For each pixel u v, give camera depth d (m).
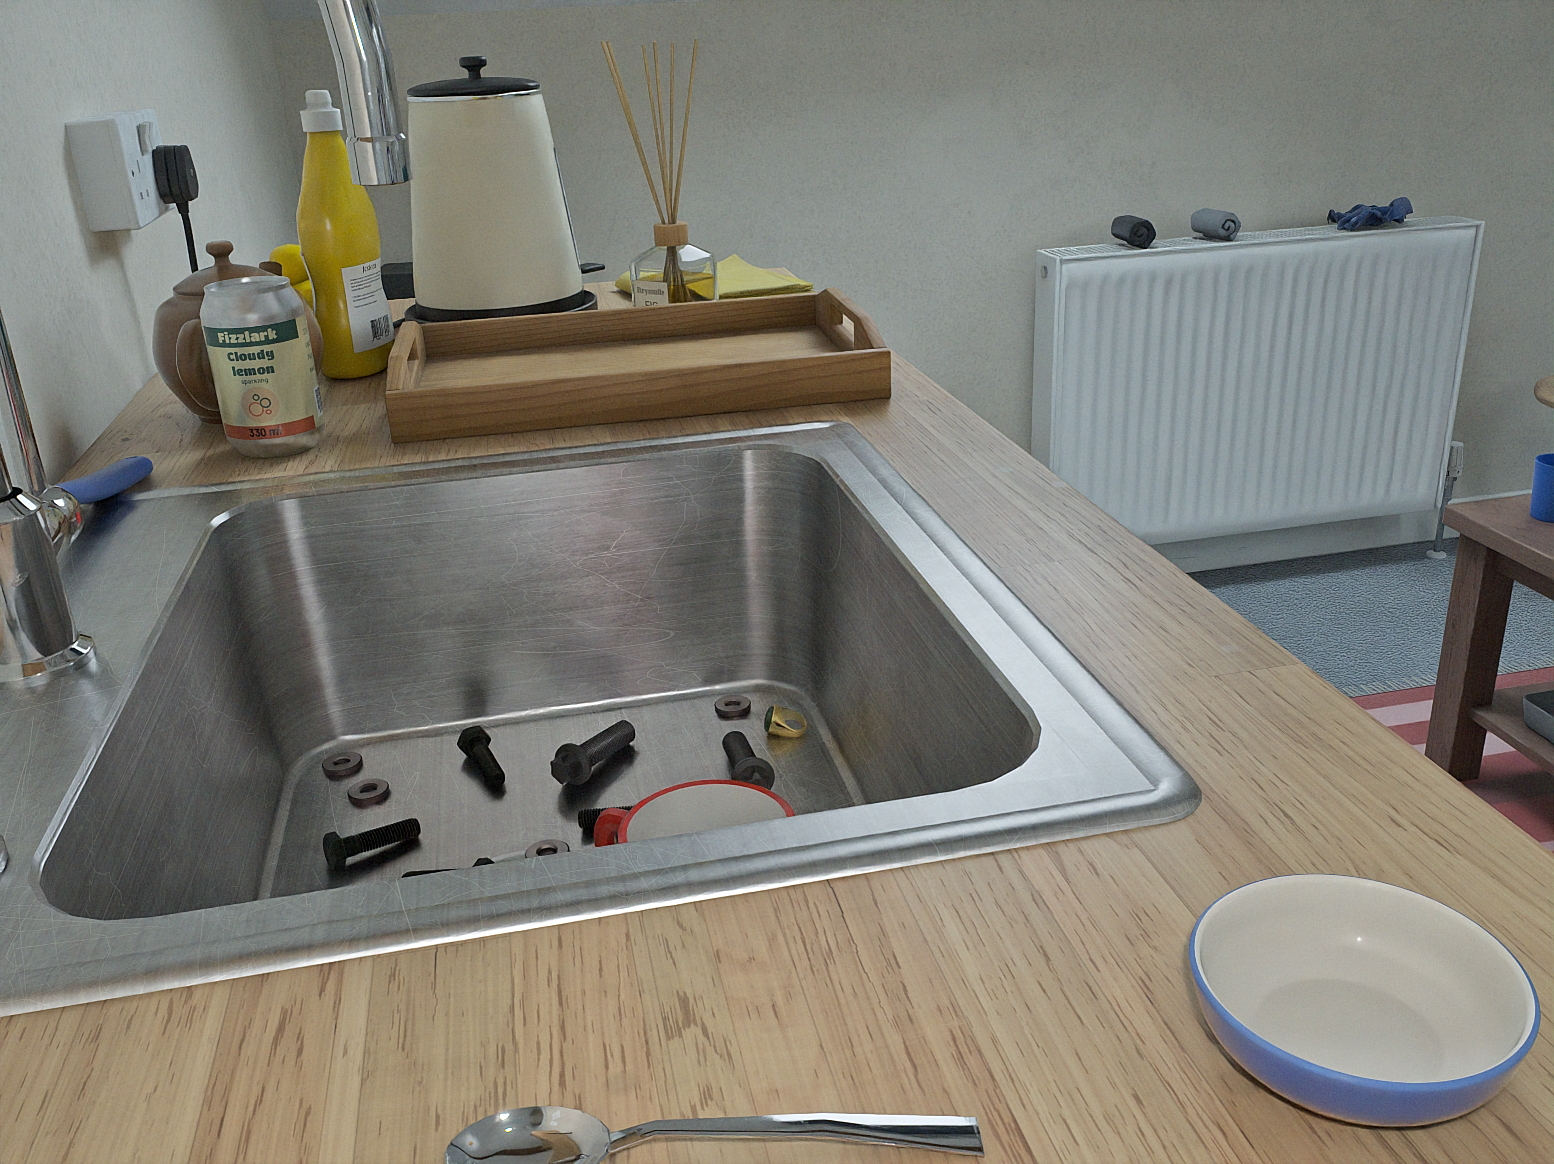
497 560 0.887
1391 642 2.616
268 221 1.951
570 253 1.250
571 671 0.921
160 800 0.616
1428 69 2.660
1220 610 0.630
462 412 0.944
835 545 0.840
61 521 0.643
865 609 0.779
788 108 2.431
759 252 2.516
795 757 0.858
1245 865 0.446
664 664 0.934
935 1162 0.337
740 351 1.118
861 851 0.456
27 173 0.953
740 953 0.416
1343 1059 0.352
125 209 1.084
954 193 2.553
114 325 1.119
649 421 0.969
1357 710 0.537
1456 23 2.637
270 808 0.808
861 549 0.780
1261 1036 0.330
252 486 0.862
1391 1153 0.333
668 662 0.934
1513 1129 0.339
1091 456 2.677
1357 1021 0.365
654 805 0.644
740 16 2.356
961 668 0.620
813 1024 0.385
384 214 2.353
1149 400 2.662
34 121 0.982
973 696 0.607
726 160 2.442
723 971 0.408
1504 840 0.452
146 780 0.603
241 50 1.905
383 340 1.141
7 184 0.911
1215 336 2.642
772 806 0.641
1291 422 2.743
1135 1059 0.367
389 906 0.442
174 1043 0.390
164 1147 0.353
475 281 1.201
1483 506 2.016
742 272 1.439
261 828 0.779
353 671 0.890
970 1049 0.373
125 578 0.724
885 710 0.750
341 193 1.079
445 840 0.788
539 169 1.204
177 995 0.409
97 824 0.537
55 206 1.006
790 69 2.406
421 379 1.078
